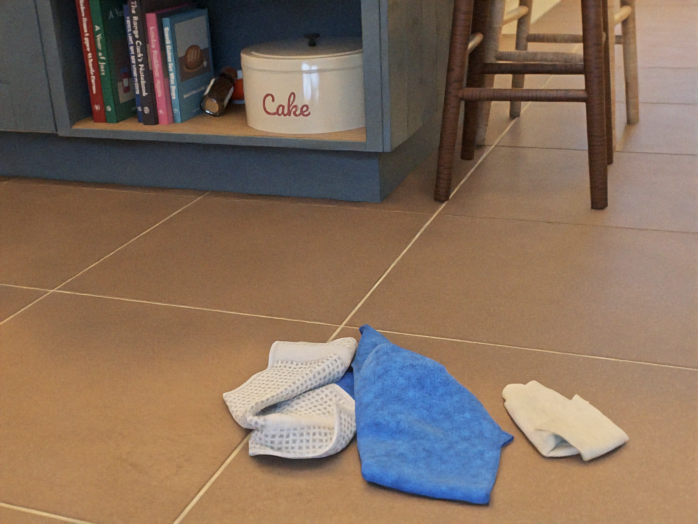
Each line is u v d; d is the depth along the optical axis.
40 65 1.741
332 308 1.263
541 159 1.865
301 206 1.671
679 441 0.929
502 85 2.536
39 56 1.734
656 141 1.943
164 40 1.701
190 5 1.779
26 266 1.469
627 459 0.906
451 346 1.143
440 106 1.811
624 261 1.360
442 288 1.305
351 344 1.094
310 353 1.075
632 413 0.981
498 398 1.024
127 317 1.271
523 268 1.356
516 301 1.253
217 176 1.769
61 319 1.276
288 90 1.607
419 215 1.593
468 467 0.896
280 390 0.978
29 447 0.982
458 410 0.952
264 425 0.929
